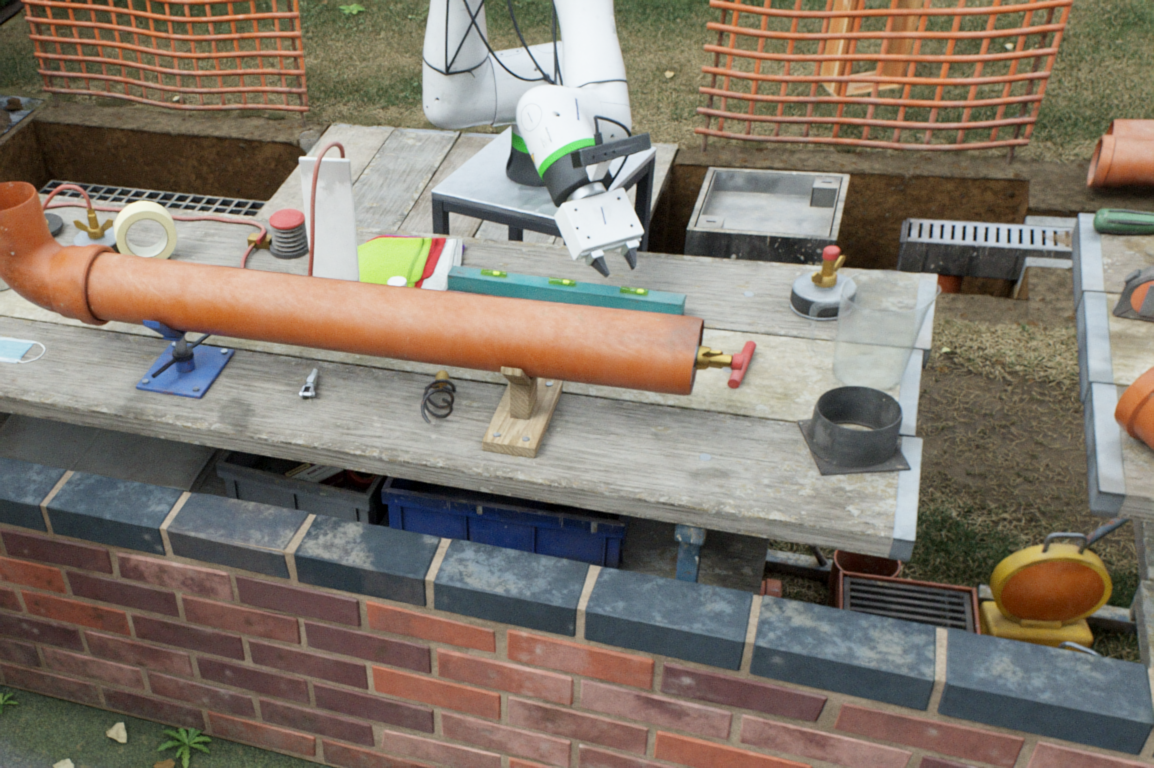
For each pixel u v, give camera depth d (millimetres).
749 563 2100
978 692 1673
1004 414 2895
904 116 3996
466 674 2015
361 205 3957
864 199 3823
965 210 3750
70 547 2181
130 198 4622
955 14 3532
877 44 4403
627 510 1828
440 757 2179
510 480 1871
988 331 3125
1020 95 4001
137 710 2432
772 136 4005
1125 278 1792
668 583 1857
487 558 1934
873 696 1741
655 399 1974
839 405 1864
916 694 1712
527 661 1944
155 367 2167
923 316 2067
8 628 2411
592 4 2197
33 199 2055
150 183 4679
